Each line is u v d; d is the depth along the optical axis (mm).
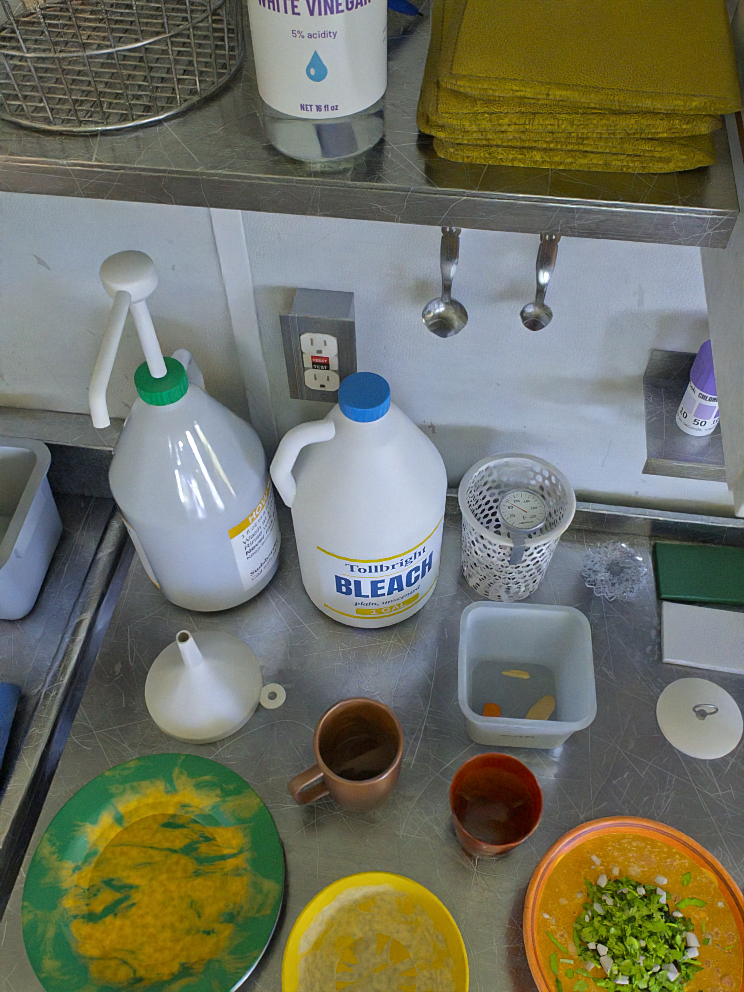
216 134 482
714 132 476
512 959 745
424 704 882
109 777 813
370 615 900
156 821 804
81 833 787
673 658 897
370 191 457
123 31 552
